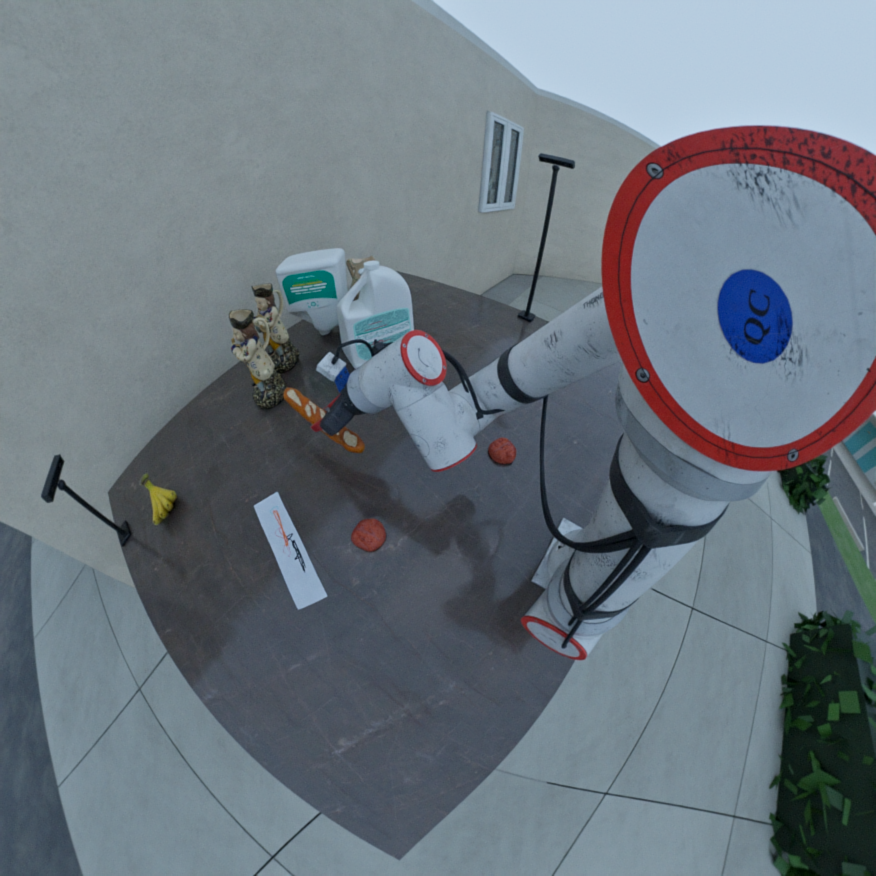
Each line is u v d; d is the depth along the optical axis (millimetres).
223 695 292
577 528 577
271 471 645
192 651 336
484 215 2168
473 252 2368
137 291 524
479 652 429
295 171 779
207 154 422
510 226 2693
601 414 806
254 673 350
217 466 639
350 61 449
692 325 65
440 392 398
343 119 721
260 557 513
